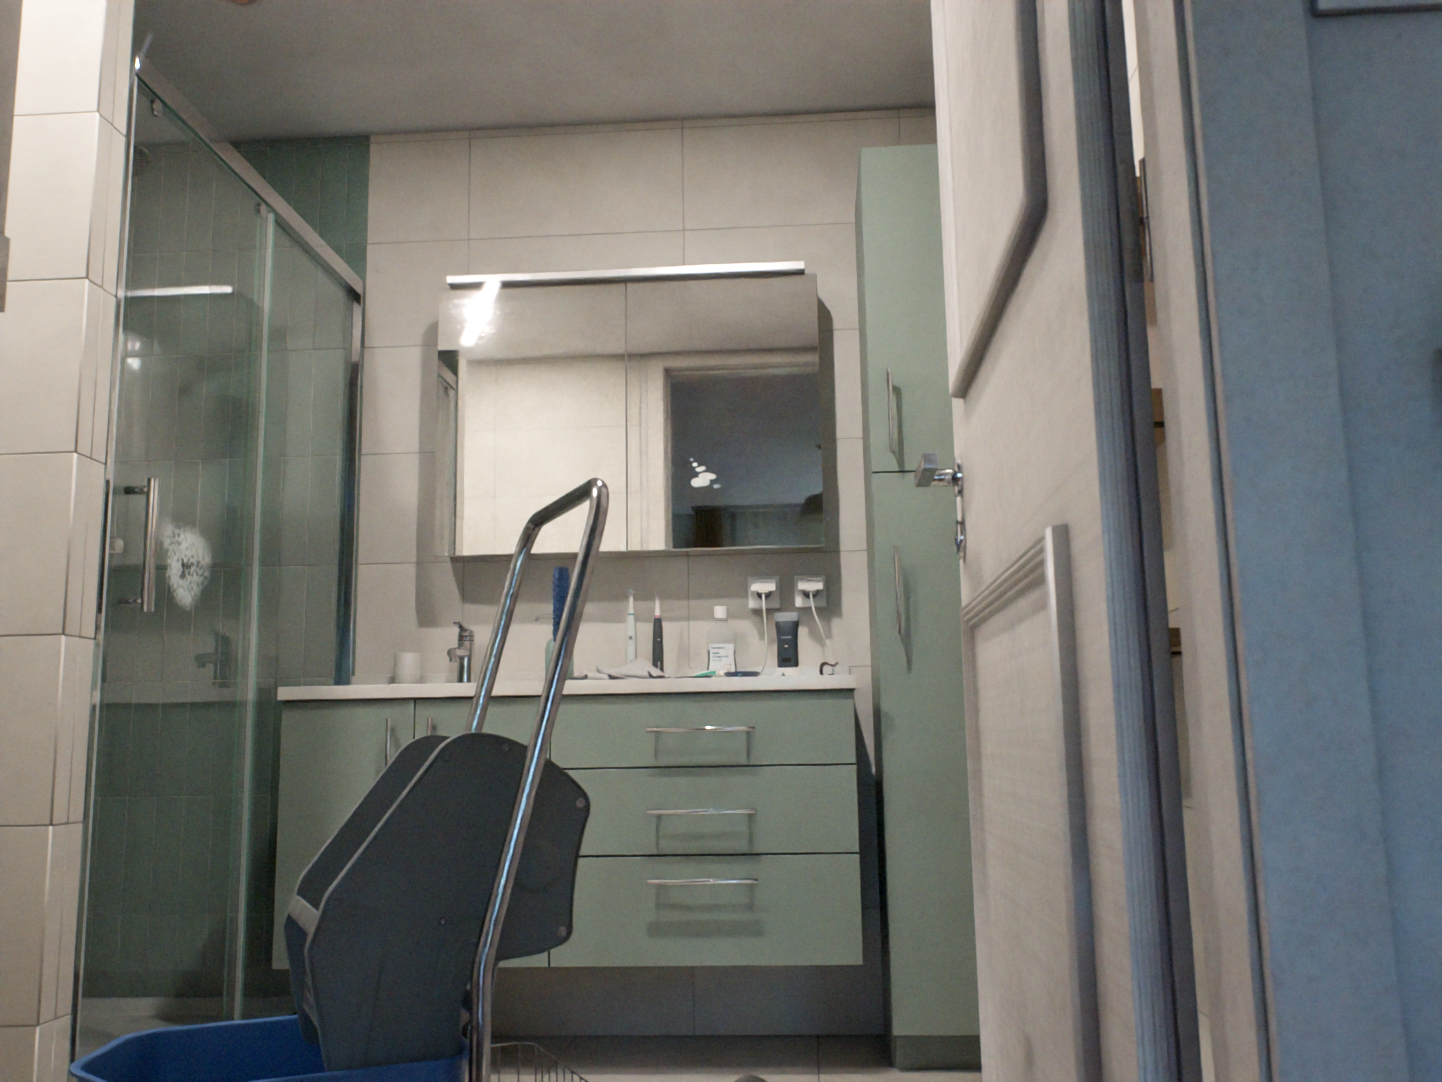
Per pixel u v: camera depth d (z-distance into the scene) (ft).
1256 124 2.597
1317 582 2.443
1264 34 2.627
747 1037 10.375
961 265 5.320
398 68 10.803
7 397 7.044
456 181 11.829
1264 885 2.364
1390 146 2.618
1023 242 3.782
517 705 9.460
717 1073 9.249
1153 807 2.870
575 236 11.664
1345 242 2.593
